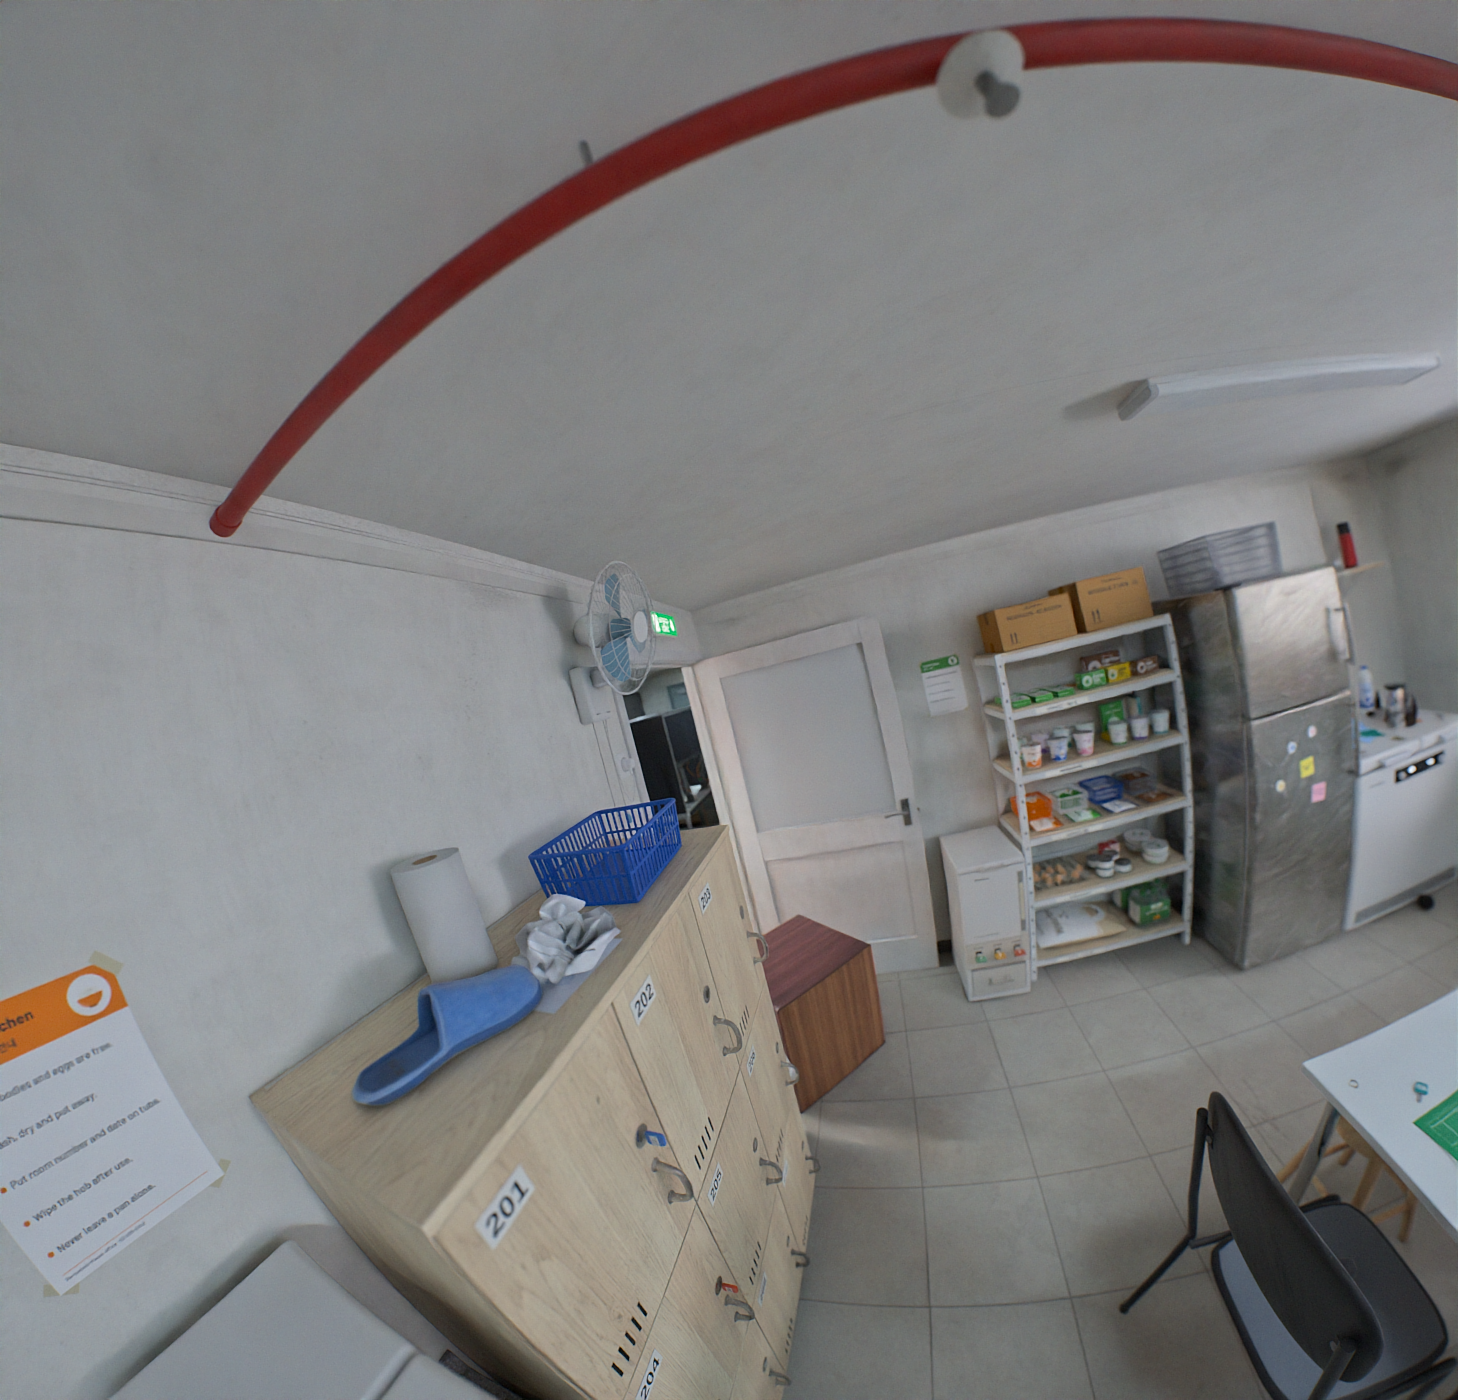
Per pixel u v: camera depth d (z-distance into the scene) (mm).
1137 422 901
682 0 132
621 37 152
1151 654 1731
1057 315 504
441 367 436
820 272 424
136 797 319
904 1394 469
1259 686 1125
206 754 407
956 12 130
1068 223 328
